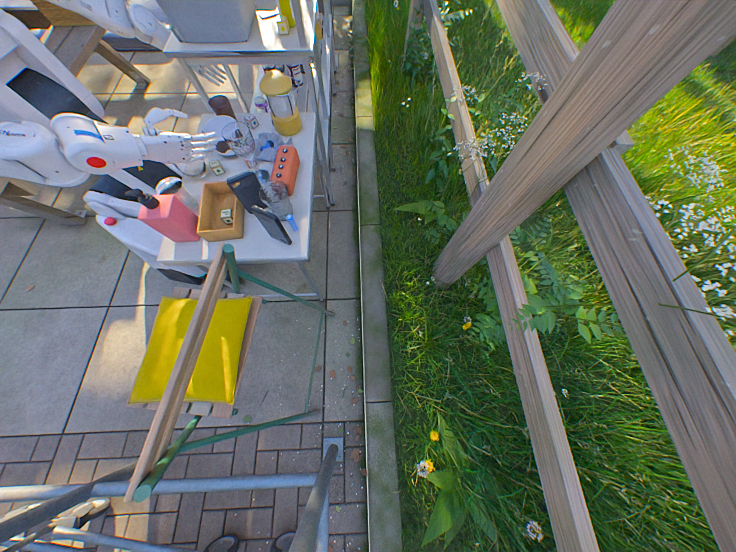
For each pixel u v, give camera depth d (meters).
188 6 0.652
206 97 0.865
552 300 0.782
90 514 0.860
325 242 1.392
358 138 1.574
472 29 2.014
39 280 1.284
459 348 1.077
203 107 1.801
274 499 0.964
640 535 0.716
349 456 1.016
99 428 1.041
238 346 0.721
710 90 1.809
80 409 1.066
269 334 1.197
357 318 1.232
